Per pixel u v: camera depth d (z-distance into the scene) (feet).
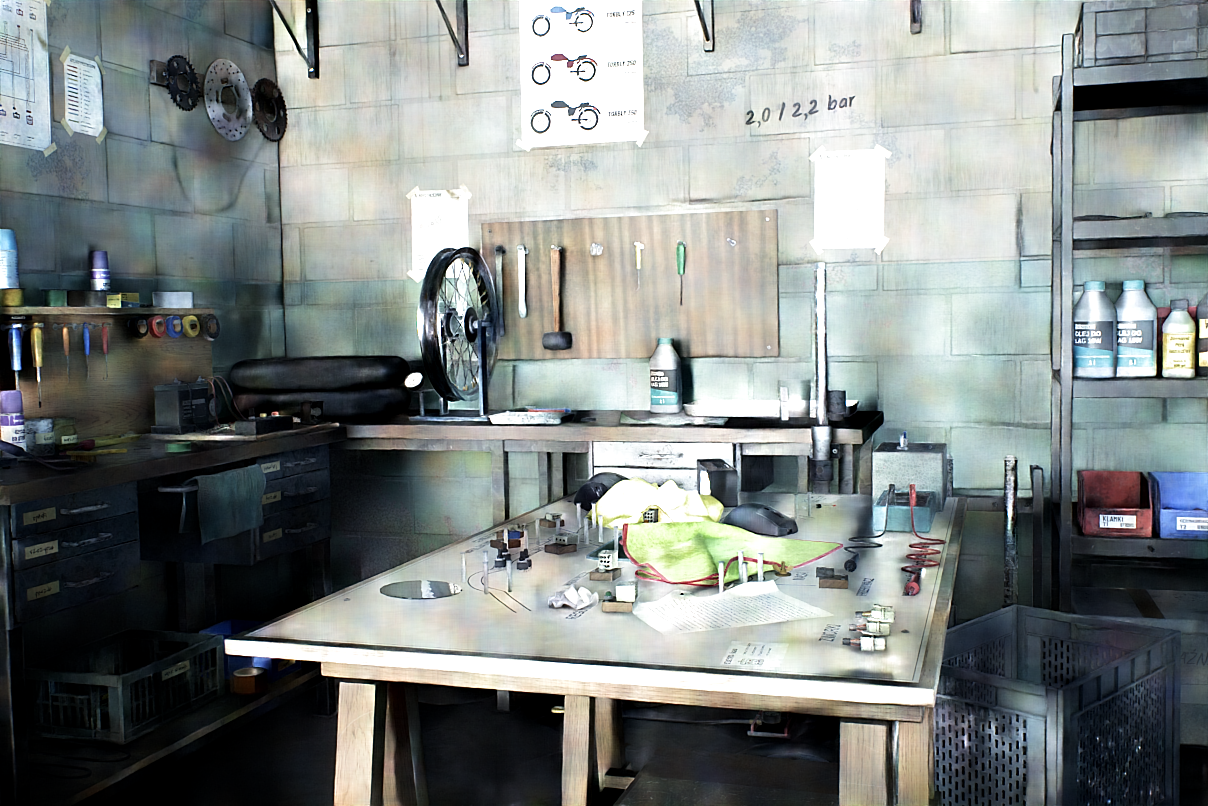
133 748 9.499
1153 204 11.533
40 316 9.994
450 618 4.700
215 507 9.540
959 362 12.165
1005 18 11.822
